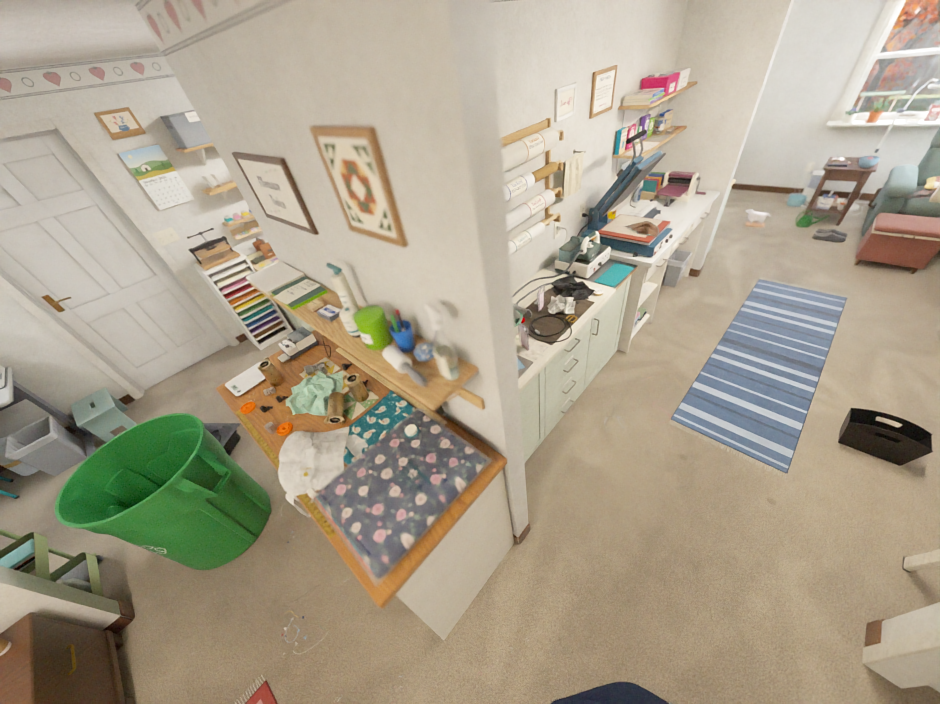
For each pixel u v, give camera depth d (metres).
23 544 1.840
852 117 4.017
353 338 1.278
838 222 4.008
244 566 2.047
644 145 2.673
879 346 2.649
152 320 3.263
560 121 1.991
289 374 1.896
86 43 1.830
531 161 1.933
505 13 1.451
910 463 1.996
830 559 1.712
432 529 1.180
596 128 2.302
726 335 2.939
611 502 2.045
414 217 0.859
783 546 1.776
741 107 2.709
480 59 0.585
